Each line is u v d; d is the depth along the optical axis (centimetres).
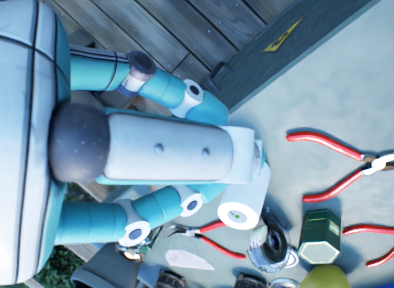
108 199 73.7
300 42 32.4
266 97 27.8
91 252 114.7
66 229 8.9
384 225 31.5
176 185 12.7
